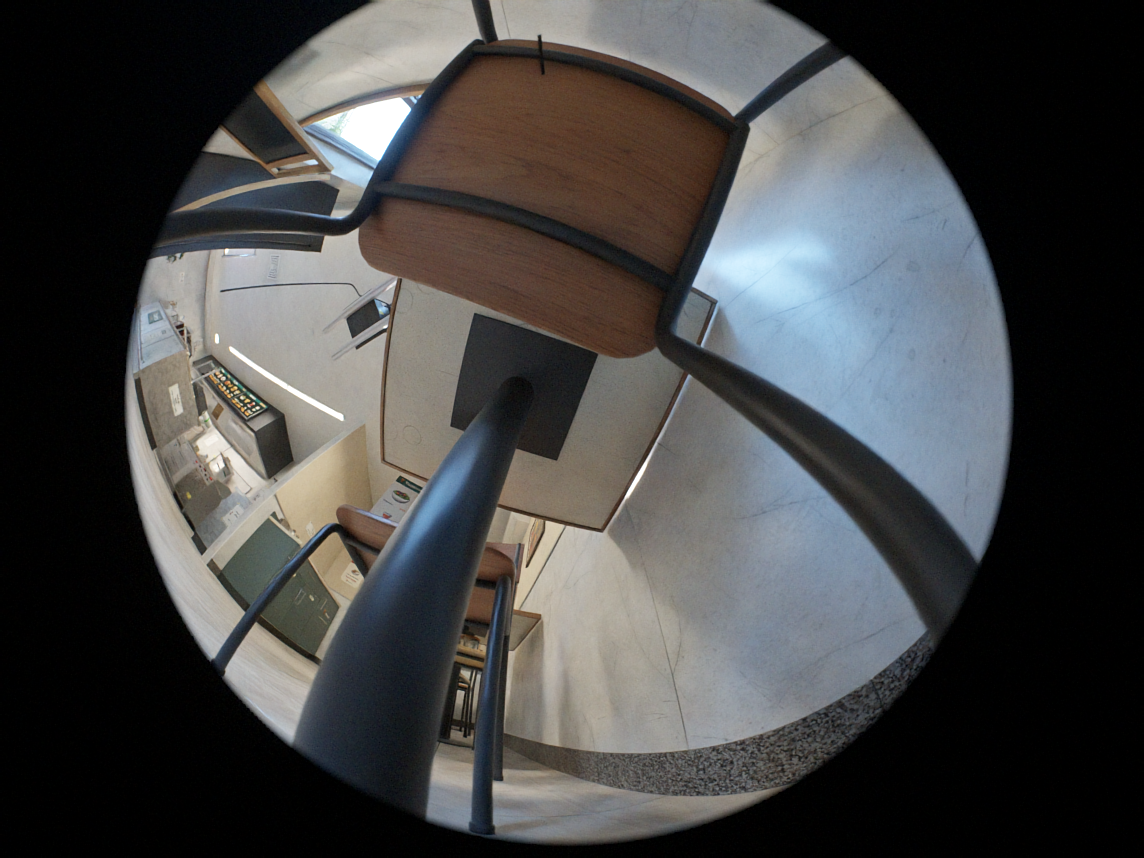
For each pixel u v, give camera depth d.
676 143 0.176
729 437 0.386
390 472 3.069
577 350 0.533
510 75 0.136
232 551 0.570
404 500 0.523
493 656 0.215
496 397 0.420
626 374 0.564
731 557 0.283
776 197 0.324
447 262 0.223
